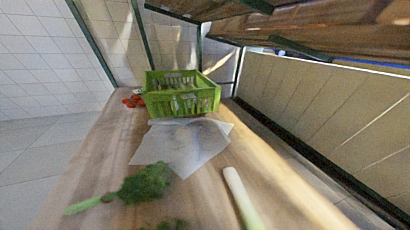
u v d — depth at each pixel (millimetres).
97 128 517
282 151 738
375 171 498
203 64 1048
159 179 270
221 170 376
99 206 286
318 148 680
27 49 689
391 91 418
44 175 560
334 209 300
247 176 363
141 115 613
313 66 609
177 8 621
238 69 1128
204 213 283
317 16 305
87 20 685
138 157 403
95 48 736
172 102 545
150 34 809
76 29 695
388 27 212
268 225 269
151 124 538
